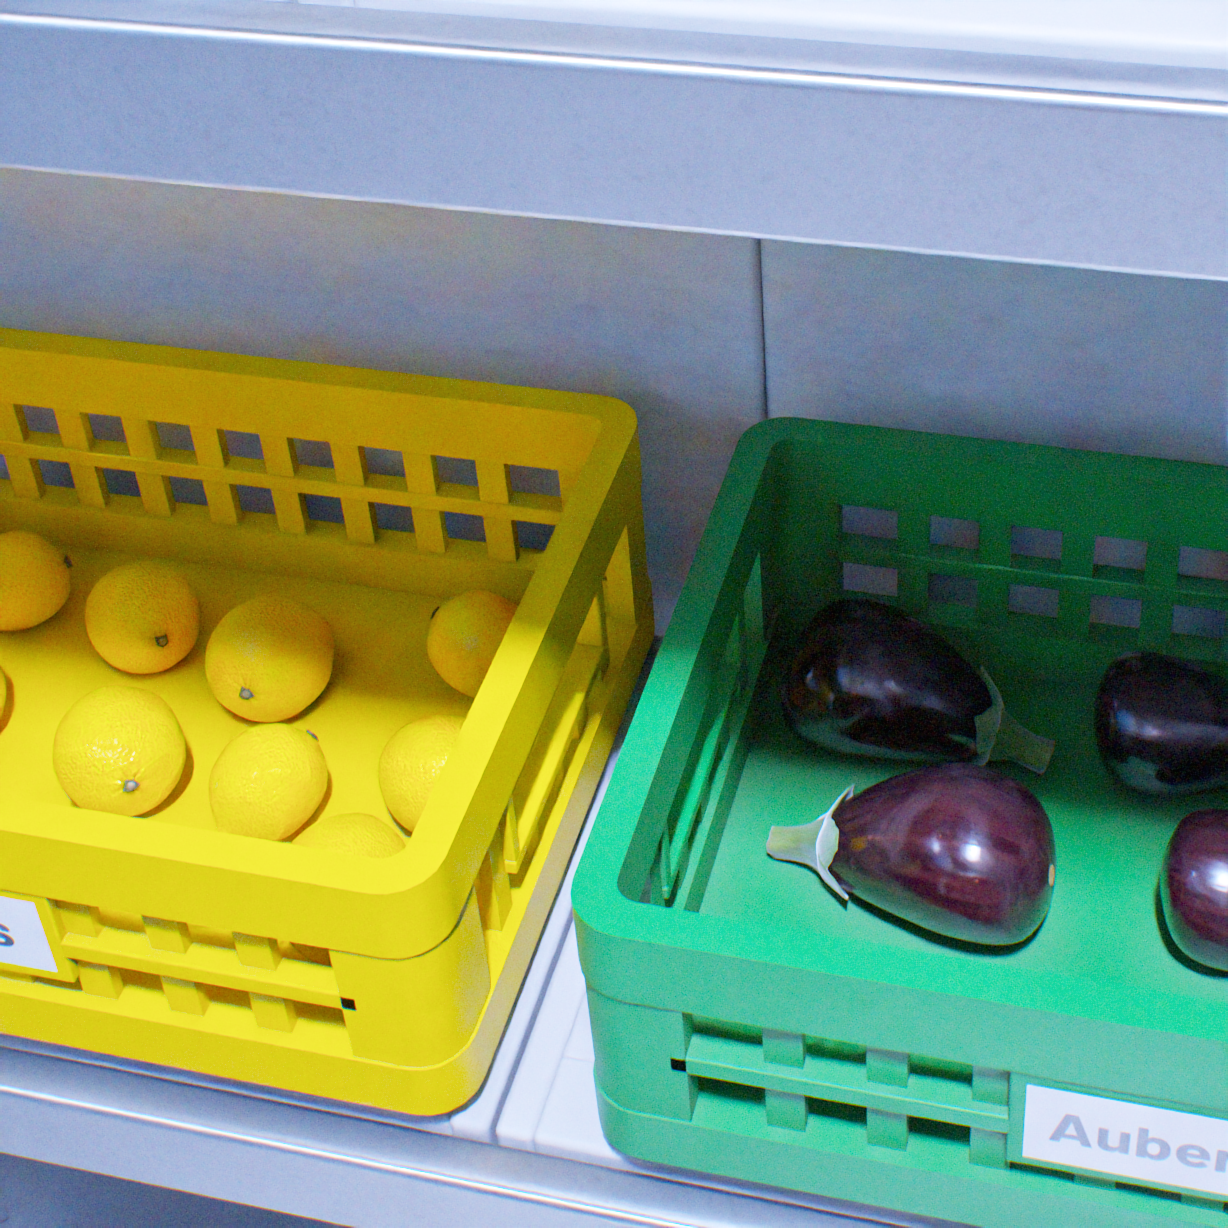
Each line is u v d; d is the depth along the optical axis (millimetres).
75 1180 958
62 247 905
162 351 867
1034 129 413
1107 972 723
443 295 869
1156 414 815
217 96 458
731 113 428
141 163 474
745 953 605
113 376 870
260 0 461
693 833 754
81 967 701
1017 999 588
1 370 884
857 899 754
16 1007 716
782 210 439
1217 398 804
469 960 677
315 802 783
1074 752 806
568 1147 693
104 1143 727
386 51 441
